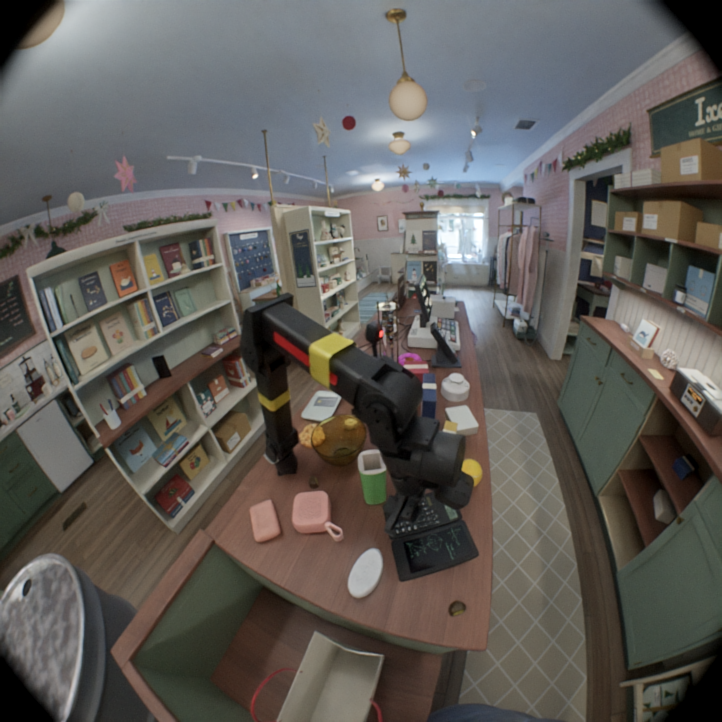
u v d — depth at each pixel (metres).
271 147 2.351
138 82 0.574
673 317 0.682
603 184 1.930
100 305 0.876
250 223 4.341
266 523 0.450
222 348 1.641
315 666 0.294
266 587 0.550
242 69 0.894
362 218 6.848
